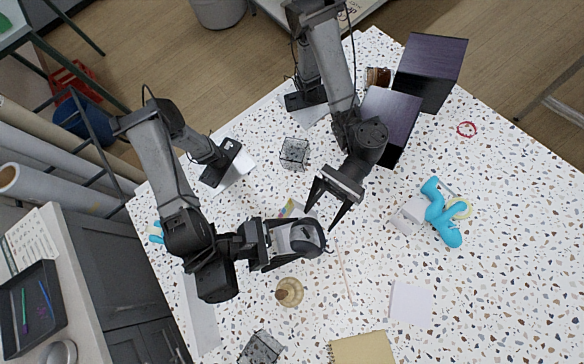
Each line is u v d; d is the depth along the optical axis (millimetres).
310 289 711
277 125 911
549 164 700
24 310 686
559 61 1572
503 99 1560
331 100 539
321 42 487
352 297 684
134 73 2281
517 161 719
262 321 707
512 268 638
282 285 679
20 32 1198
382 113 681
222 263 439
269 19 2182
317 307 692
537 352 576
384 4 1993
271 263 556
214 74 2091
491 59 1664
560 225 649
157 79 2199
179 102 2061
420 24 1864
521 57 1628
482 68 1655
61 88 2407
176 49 2281
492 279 638
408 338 631
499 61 1648
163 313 937
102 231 952
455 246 638
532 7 1734
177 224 419
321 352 656
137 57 2347
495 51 1677
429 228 704
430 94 741
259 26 2177
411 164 773
